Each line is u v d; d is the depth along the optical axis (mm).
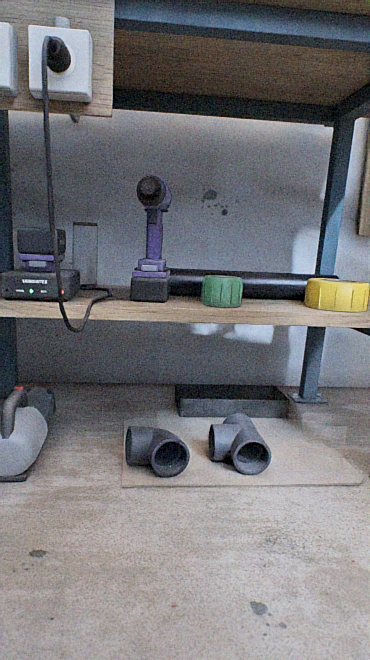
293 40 766
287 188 1434
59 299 680
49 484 868
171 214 1416
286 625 571
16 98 715
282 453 1037
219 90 1158
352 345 1552
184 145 1382
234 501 841
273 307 958
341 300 933
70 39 666
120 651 524
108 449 1024
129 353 1485
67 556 675
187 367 1512
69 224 1393
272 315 900
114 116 1348
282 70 1007
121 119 1352
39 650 520
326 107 1236
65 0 696
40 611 574
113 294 1047
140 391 1426
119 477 906
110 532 735
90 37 679
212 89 1153
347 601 615
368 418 1291
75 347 1465
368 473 972
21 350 1451
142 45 913
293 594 623
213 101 1206
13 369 1303
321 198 1450
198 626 564
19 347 1449
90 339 1465
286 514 808
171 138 1374
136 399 1353
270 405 1248
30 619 562
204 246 1444
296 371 1551
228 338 1507
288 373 1549
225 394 1374
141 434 928
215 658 521
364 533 765
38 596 598
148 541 718
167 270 981
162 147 1377
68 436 1081
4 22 694
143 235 1420
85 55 672
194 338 1496
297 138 1408
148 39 884
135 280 931
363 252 1495
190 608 591
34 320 1437
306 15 743
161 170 1389
